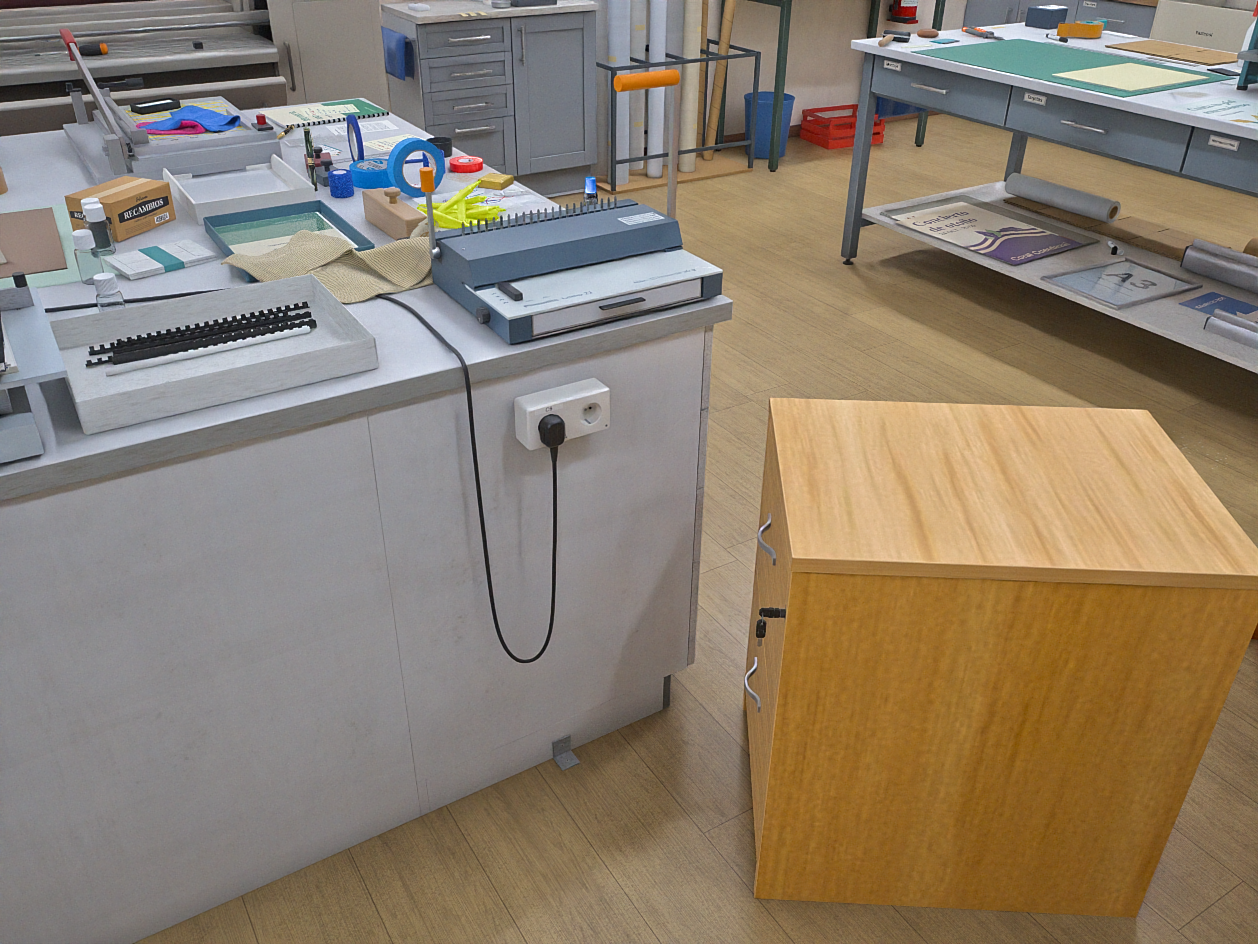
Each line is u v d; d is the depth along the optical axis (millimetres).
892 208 4478
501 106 4907
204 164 2369
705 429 1903
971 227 4235
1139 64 3689
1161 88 3334
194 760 1633
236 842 1752
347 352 1504
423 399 1559
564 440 1679
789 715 1592
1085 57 3797
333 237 1895
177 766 1621
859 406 1821
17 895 1572
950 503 1558
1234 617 1454
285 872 1842
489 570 1743
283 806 1771
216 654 1567
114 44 3333
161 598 1478
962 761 1623
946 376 3589
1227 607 1446
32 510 1328
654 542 1964
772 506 1742
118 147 2262
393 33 4636
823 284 4316
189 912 1767
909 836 1716
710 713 2199
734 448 3152
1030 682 1534
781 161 5946
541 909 1794
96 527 1382
